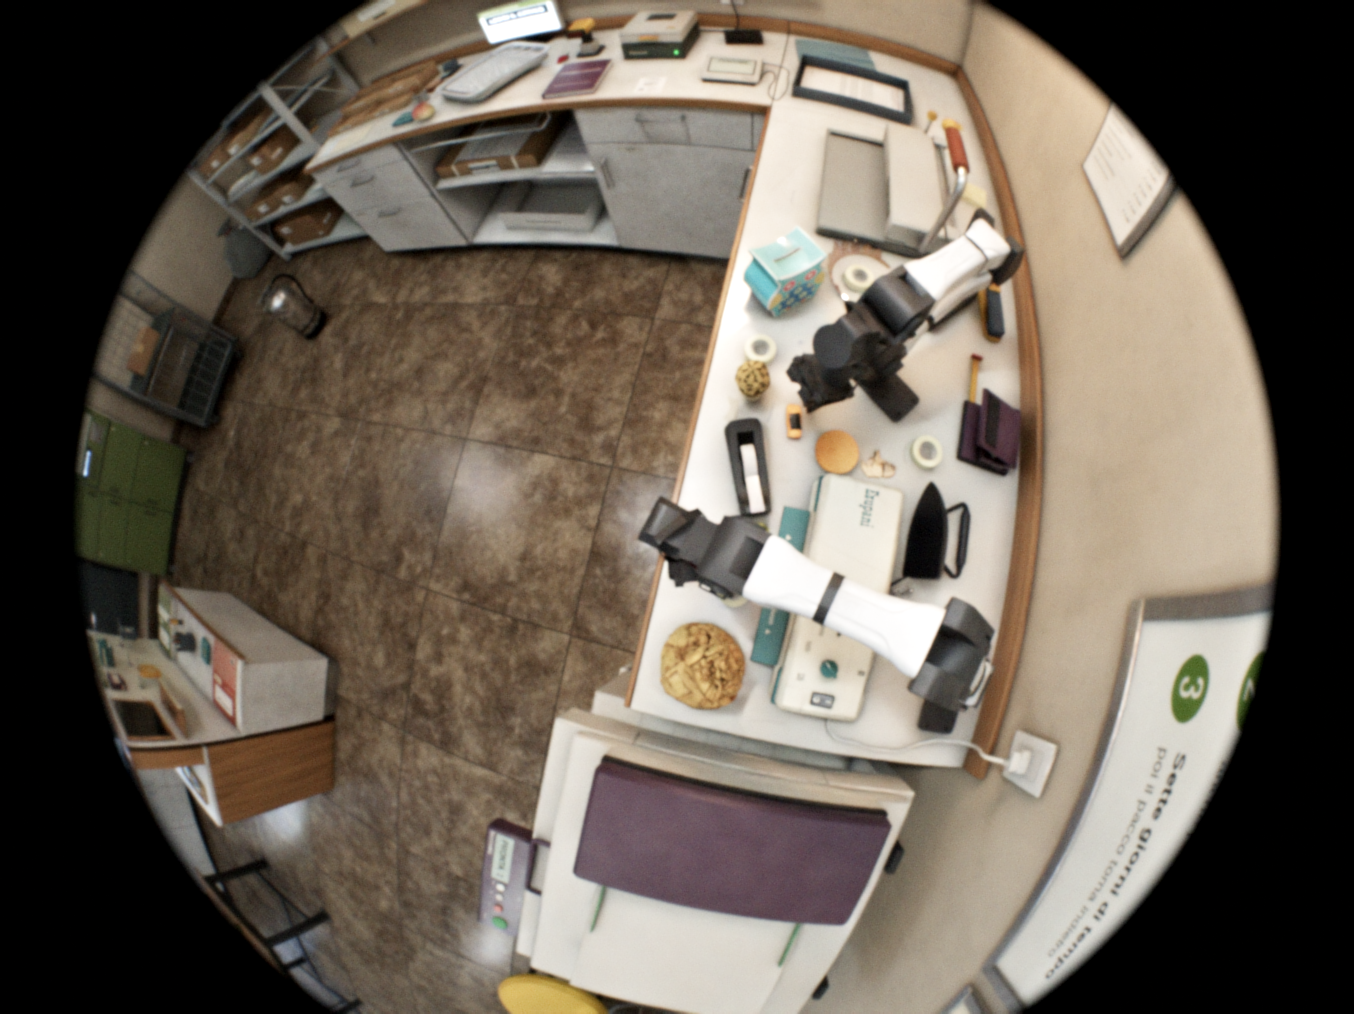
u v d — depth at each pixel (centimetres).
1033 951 26.3
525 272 198.9
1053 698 53.4
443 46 113.6
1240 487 20.8
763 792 62.7
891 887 78.1
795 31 102.0
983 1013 22.7
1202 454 28.9
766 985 53.3
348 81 114.3
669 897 56.4
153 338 136.3
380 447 194.0
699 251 175.4
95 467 107.1
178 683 112.9
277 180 164.1
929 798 81.0
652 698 79.2
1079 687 47.9
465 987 149.7
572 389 186.8
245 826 175.6
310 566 190.5
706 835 57.6
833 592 43.1
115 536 139.1
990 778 62.5
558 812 69.8
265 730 132.0
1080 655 49.9
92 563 119.3
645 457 179.4
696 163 127.7
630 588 172.9
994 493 77.6
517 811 164.5
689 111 105.7
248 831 174.9
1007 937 33.7
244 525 200.7
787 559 46.0
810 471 82.0
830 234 87.0
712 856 57.0
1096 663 45.7
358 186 143.9
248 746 120.3
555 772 74.1
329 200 197.8
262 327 223.6
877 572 69.8
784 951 55.2
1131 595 41.4
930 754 72.2
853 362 59.1
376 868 165.2
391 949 156.1
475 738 170.6
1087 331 56.1
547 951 65.0
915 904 65.1
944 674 37.0
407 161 133.2
